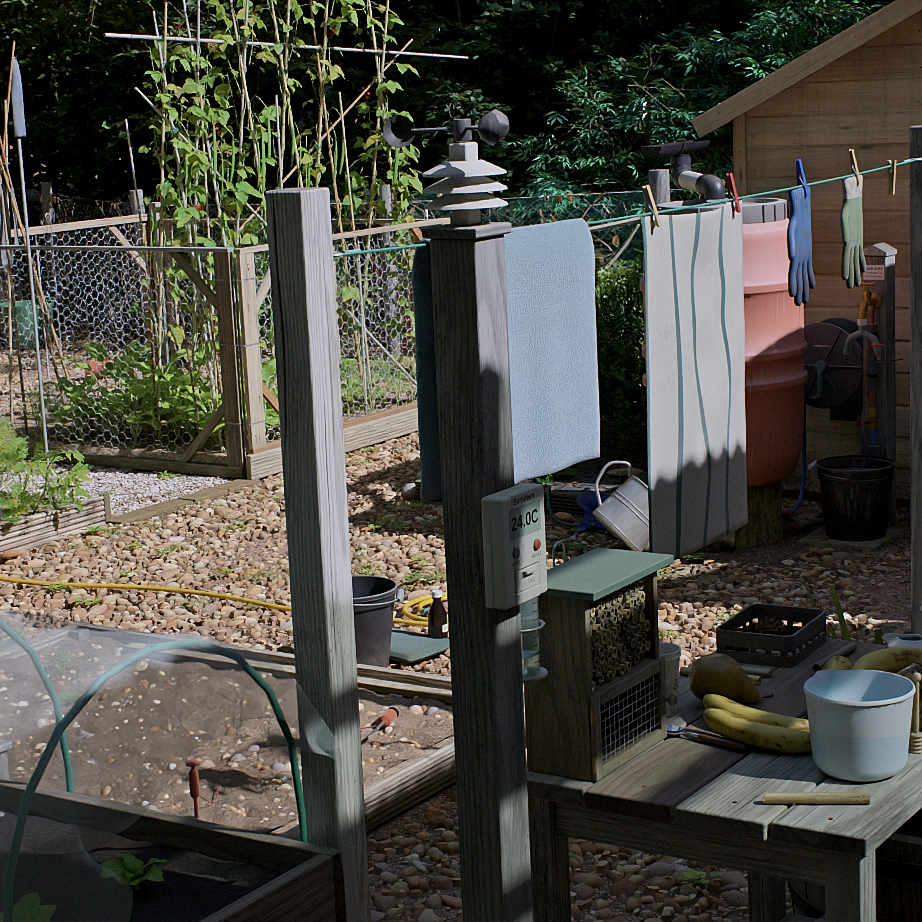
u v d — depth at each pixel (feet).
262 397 28.525
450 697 17.081
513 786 7.449
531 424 9.839
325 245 8.327
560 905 8.921
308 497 8.439
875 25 23.540
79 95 53.246
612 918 13.374
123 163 56.813
